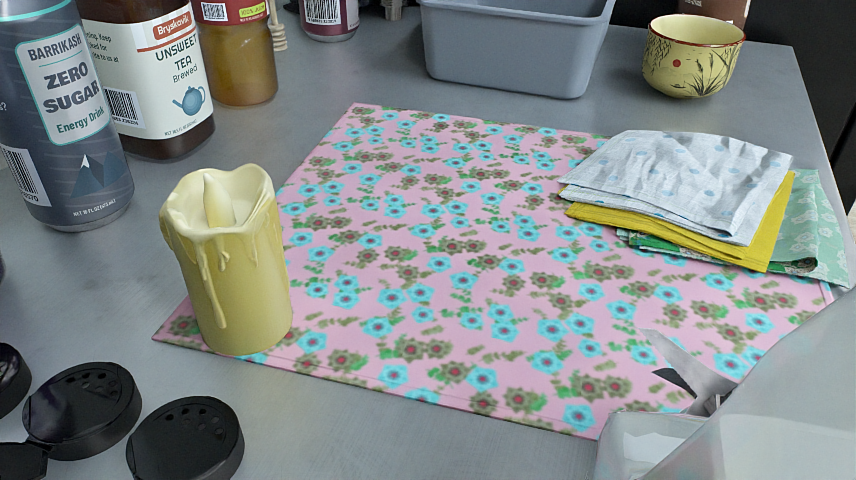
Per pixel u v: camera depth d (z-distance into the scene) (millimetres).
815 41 734
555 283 380
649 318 357
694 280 384
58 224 405
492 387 316
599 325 352
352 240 412
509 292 373
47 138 369
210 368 326
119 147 414
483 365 328
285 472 279
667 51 561
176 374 323
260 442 291
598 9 728
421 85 615
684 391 316
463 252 403
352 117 553
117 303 364
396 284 378
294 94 594
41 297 367
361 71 640
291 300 365
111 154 404
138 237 414
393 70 643
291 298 367
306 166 486
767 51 700
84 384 317
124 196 422
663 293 374
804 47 741
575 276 386
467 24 572
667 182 441
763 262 384
